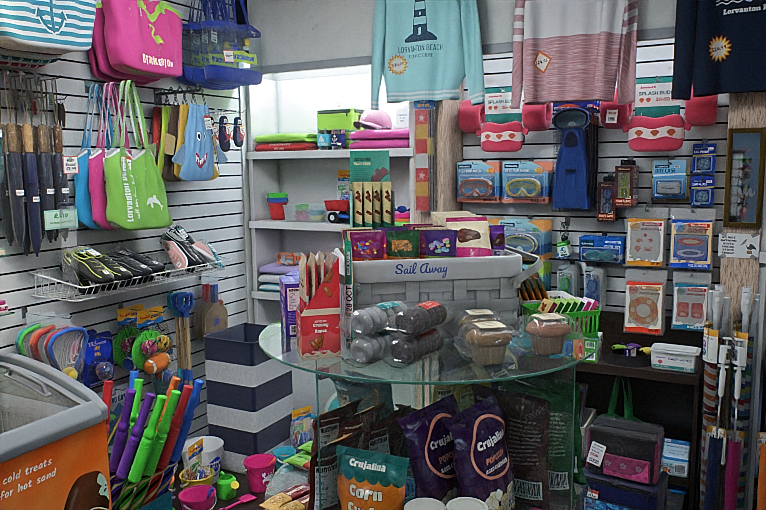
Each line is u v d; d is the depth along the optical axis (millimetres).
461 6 3334
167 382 3526
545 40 3186
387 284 1503
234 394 3673
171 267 3696
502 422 1475
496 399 1533
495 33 3361
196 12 3767
